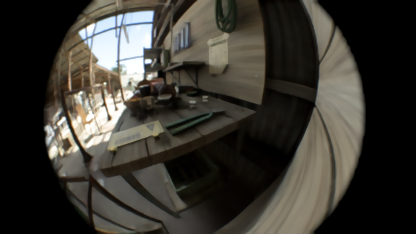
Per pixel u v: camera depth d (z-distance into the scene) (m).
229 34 0.395
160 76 3.011
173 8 0.819
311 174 0.057
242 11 0.267
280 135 0.483
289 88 0.277
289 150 0.424
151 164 0.203
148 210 0.512
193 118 0.357
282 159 0.445
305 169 0.087
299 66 0.284
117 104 4.273
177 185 0.671
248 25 0.291
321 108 0.112
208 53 0.578
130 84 5.094
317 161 0.059
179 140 0.252
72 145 0.764
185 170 0.800
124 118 0.388
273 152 0.516
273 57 0.387
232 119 0.360
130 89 4.863
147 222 0.387
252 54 0.346
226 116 0.387
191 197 0.580
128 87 4.703
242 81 0.440
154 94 0.871
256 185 0.687
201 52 0.634
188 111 0.446
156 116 0.402
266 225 0.056
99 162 0.839
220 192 0.767
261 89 0.369
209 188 0.658
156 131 0.285
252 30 0.290
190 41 0.708
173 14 0.888
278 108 0.462
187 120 0.342
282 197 0.102
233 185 0.785
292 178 0.128
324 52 0.066
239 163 0.863
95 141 1.261
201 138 0.270
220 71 0.541
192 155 1.015
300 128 0.355
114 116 2.611
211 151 1.284
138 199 0.591
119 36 2.430
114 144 0.206
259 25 0.252
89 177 0.111
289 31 0.240
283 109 0.432
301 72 0.286
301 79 0.299
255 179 0.710
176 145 0.233
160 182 0.849
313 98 0.198
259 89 0.377
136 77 13.641
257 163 0.490
